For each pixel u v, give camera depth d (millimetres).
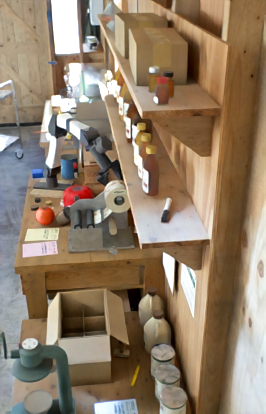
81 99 3981
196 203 1453
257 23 1112
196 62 1351
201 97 1219
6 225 4138
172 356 1788
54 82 6164
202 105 1156
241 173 1291
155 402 1745
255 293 1282
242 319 1405
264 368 1249
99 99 4270
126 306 2948
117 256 2073
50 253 2095
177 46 1280
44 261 2045
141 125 1664
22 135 6163
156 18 1668
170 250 1395
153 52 1283
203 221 1381
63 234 2239
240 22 1107
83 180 2764
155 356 1794
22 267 2016
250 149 1254
